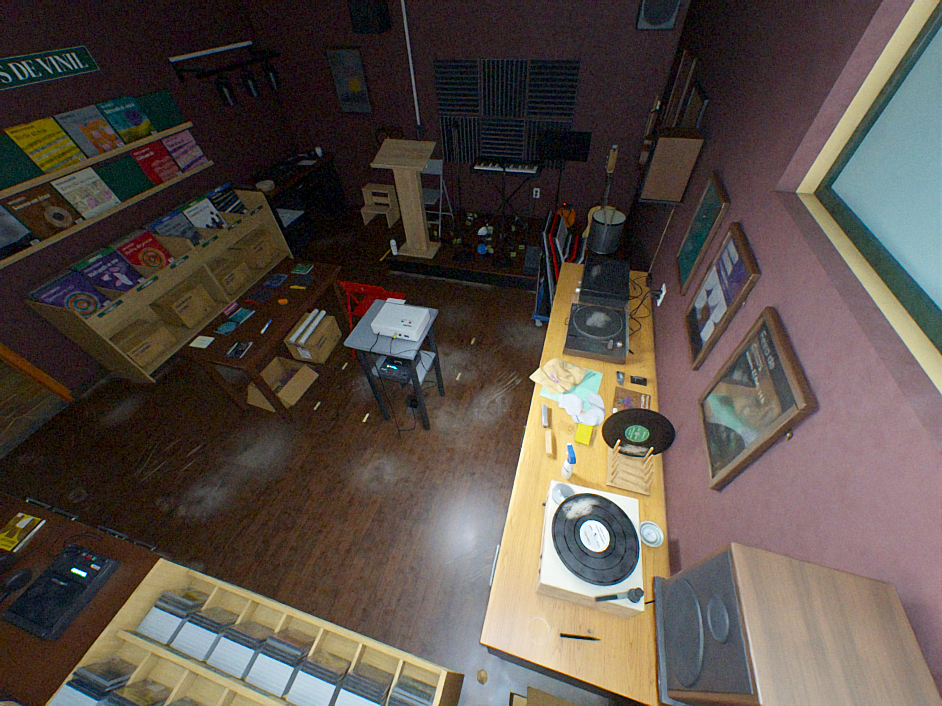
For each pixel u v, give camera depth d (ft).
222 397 10.122
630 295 7.807
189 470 8.641
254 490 8.246
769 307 3.257
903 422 1.913
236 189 13.180
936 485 1.702
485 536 7.405
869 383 2.159
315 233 16.392
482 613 6.524
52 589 4.290
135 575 4.529
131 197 10.641
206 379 10.602
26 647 4.071
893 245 2.635
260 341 8.085
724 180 5.021
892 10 2.658
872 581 1.754
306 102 14.719
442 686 3.583
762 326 3.334
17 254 8.501
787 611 1.686
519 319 11.914
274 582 6.975
